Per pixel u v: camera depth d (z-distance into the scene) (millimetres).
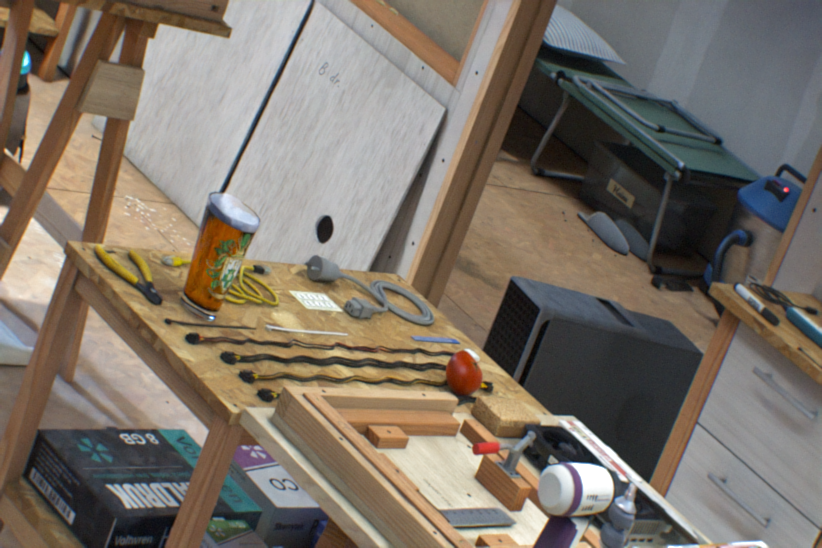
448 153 6092
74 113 4873
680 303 8323
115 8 4697
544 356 5644
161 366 3404
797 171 8485
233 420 3300
